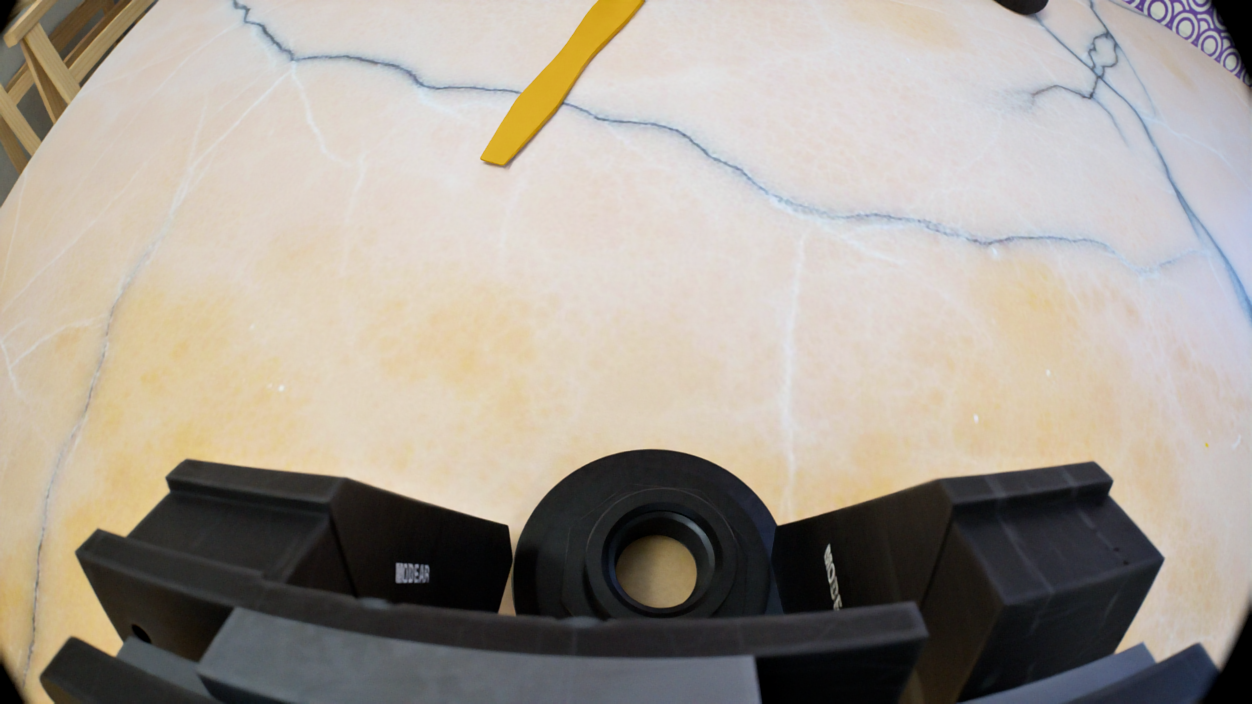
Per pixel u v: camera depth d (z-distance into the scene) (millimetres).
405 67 257
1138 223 225
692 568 155
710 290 197
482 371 182
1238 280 213
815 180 222
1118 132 263
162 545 51
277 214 214
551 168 222
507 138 225
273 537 55
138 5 876
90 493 155
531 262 202
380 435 172
